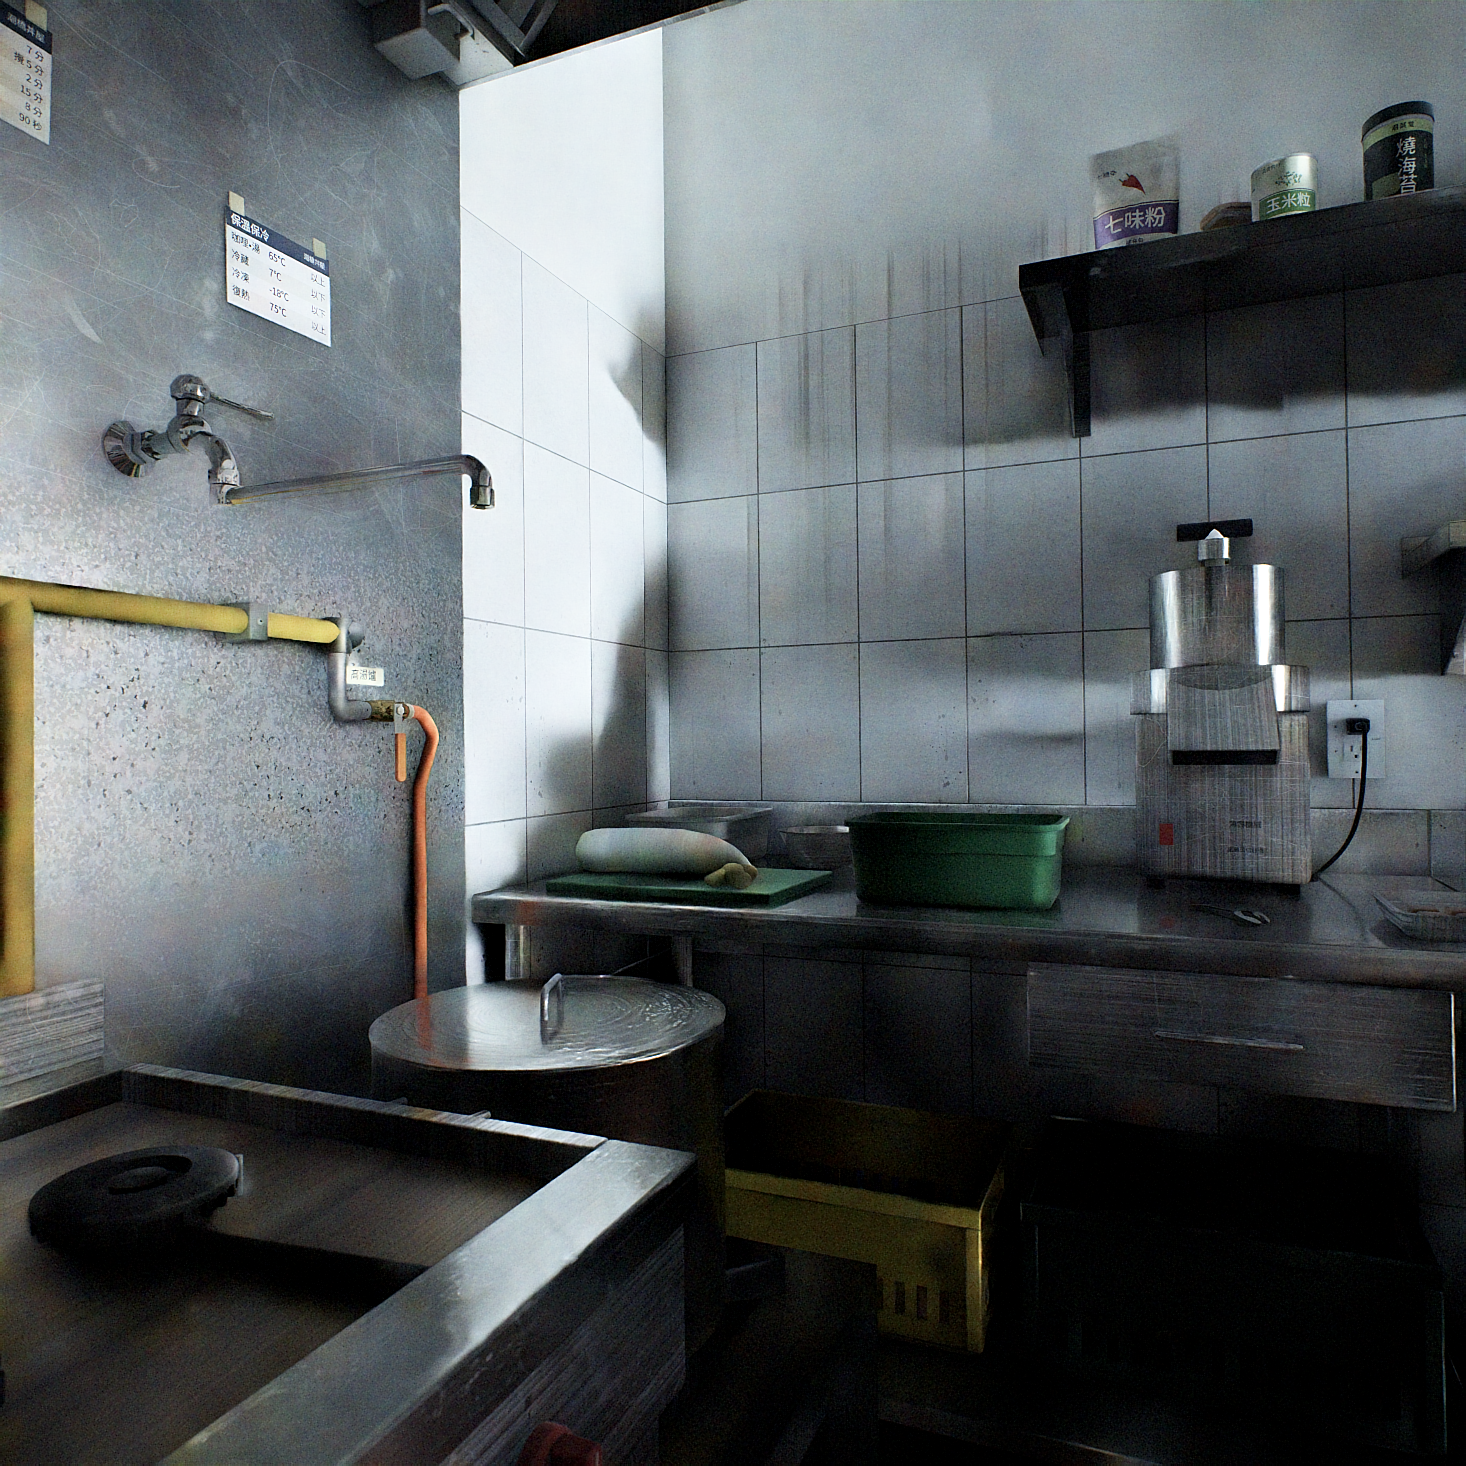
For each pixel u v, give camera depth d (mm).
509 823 1580
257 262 1153
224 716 1106
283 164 1191
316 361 1233
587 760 1793
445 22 1303
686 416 2073
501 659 1568
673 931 1358
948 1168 1688
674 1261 680
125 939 998
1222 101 1694
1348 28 1625
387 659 1337
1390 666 1596
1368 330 1611
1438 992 1038
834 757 1947
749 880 1398
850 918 1267
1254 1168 1513
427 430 1415
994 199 1838
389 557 1343
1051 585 1795
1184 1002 1127
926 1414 1258
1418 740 1581
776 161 2001
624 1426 617
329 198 1256
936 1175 1695
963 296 1858
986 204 1843
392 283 1356
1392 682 1595
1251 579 1401
